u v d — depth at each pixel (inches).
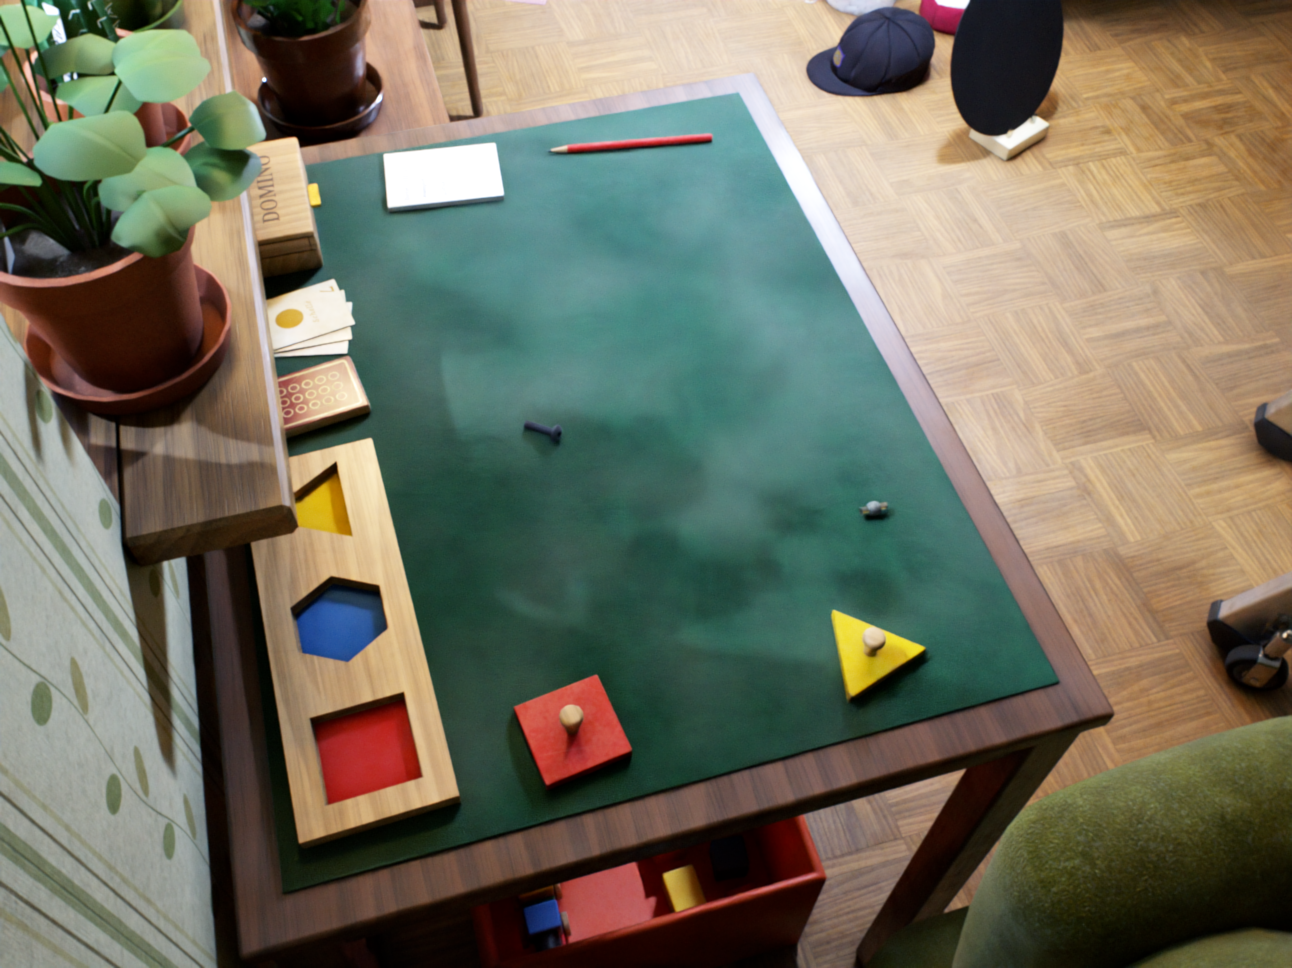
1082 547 67.88
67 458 24.94
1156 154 88.51
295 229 38.91
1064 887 16.28
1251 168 87.68
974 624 32.39
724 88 46.41
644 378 37.47
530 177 43.07
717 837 32.07
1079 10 99.44
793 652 31.83
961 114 84.37
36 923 18.03
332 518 34.02
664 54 95.21
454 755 30.02
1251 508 69.60
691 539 33.93
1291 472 71.19
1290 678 63.12
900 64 90.52
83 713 22.30
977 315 78.58
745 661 31.66
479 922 46.08
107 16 31.79
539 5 99.04
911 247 82.35
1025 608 32.79
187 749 29.32
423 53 54.14
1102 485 70.48
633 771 29.82
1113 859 16.19
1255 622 61.07
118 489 28.43
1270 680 61.11
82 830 20.86
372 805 28.75
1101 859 16.22
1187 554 67.67
